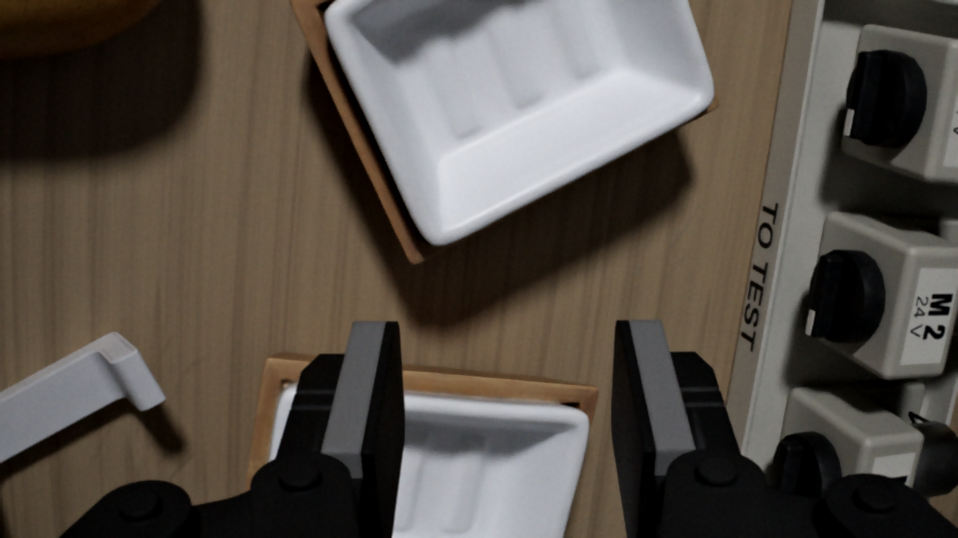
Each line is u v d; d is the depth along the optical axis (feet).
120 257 1.145
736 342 1.515
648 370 0.492
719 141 1.402
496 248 1.325
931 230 1.529
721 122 1.394
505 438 1.327
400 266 1.283
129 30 1.074
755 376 1.459
